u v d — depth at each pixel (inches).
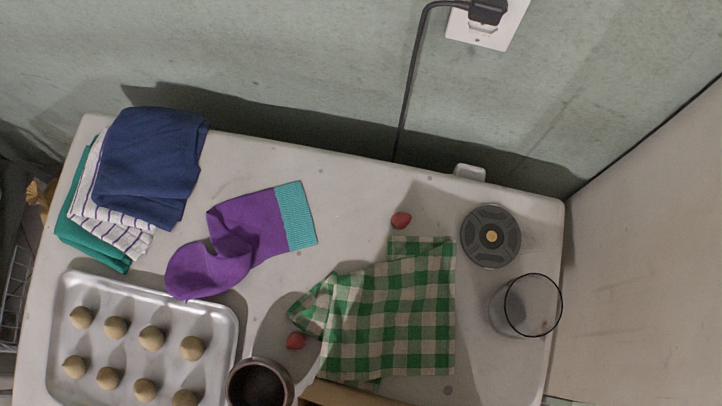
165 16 21.66
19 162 52.15
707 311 15.24
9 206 54.06
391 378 23.01
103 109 35.30
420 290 23.49
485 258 24.74
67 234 23.11
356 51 22.78
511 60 20.75
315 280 24.21
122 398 21.71
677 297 17.75
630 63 18.24
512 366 23.40
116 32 23.46
